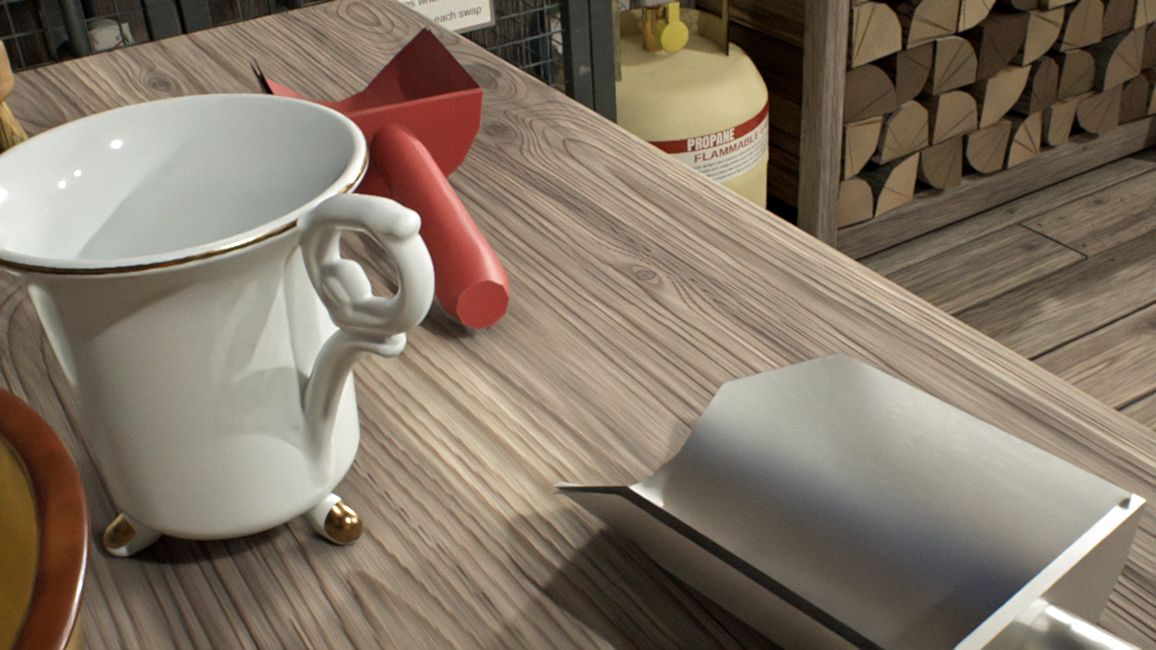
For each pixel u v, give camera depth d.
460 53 0.577
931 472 0.275
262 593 0.286
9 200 0.270
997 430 0.261
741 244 0.411
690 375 0.349
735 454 0.305
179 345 0.251
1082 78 2.048
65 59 1.138
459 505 0.308
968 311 1.871
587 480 0.313
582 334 0.370
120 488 0.281
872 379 0.283
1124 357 1.749
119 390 0.259
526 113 0.513
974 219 2.110
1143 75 2.127
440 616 0.277
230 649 0.272
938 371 0.344
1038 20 1.927
